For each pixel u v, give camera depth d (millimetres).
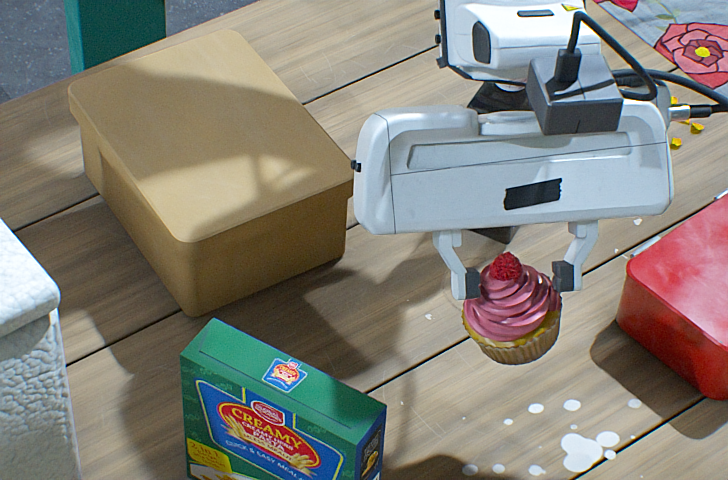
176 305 1182
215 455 1035
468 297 992
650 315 1147
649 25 1447
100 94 1208
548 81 842
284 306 1187
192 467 1062
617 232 1259
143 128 1184
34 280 897
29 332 904
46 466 989
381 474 1083
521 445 1106
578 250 999
